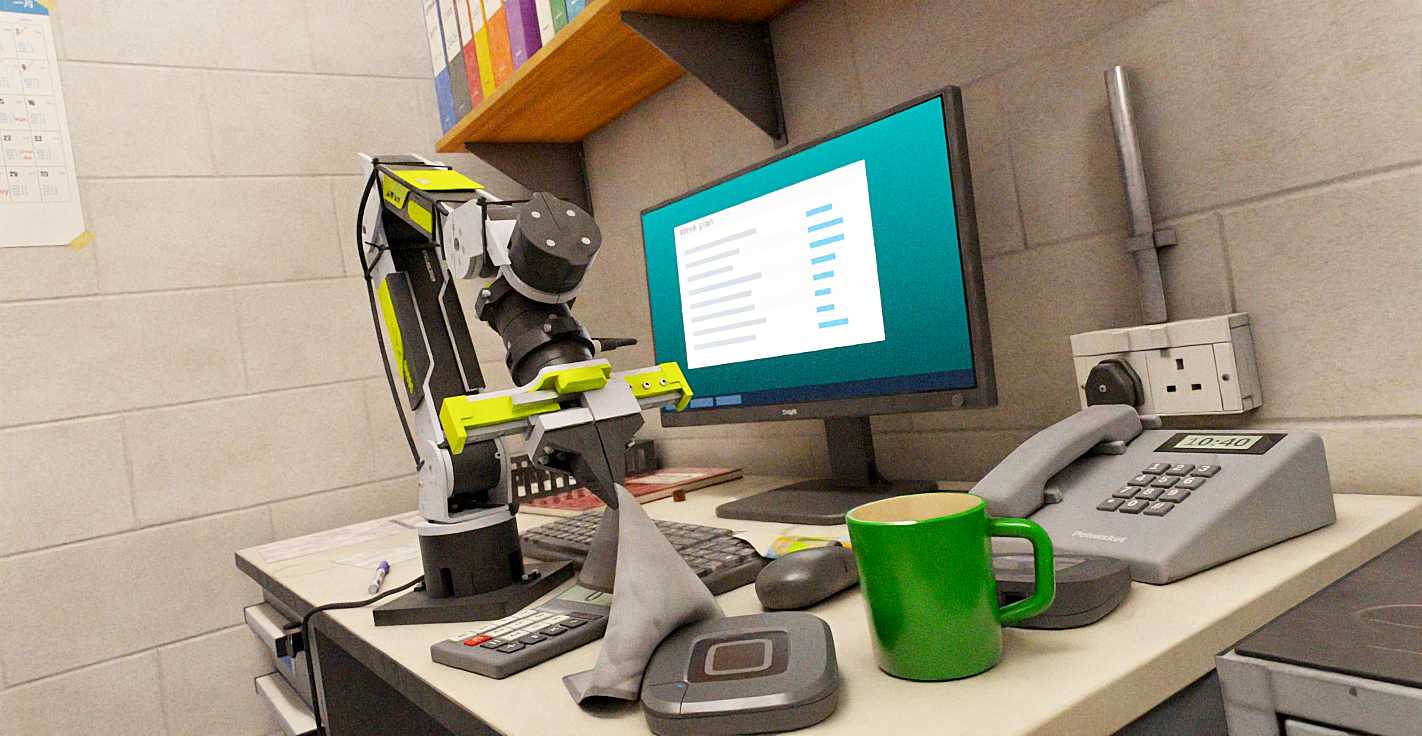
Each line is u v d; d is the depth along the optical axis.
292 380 1.645
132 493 1.493
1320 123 0.742
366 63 1.776
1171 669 0.492
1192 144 0.825
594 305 1.802
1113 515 0.669
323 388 1.674
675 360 1.238
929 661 0.489
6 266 1.430
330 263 1.702
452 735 1.233
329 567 1.184
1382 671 0.378
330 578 1.102
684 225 1.206
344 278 1.714
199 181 1.592
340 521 1.668
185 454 1.540
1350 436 0.753
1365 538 0.641
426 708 0.646
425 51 1.846
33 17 1.481
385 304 0.877
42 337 1.446
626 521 0.582
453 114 1.618
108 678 1.452
